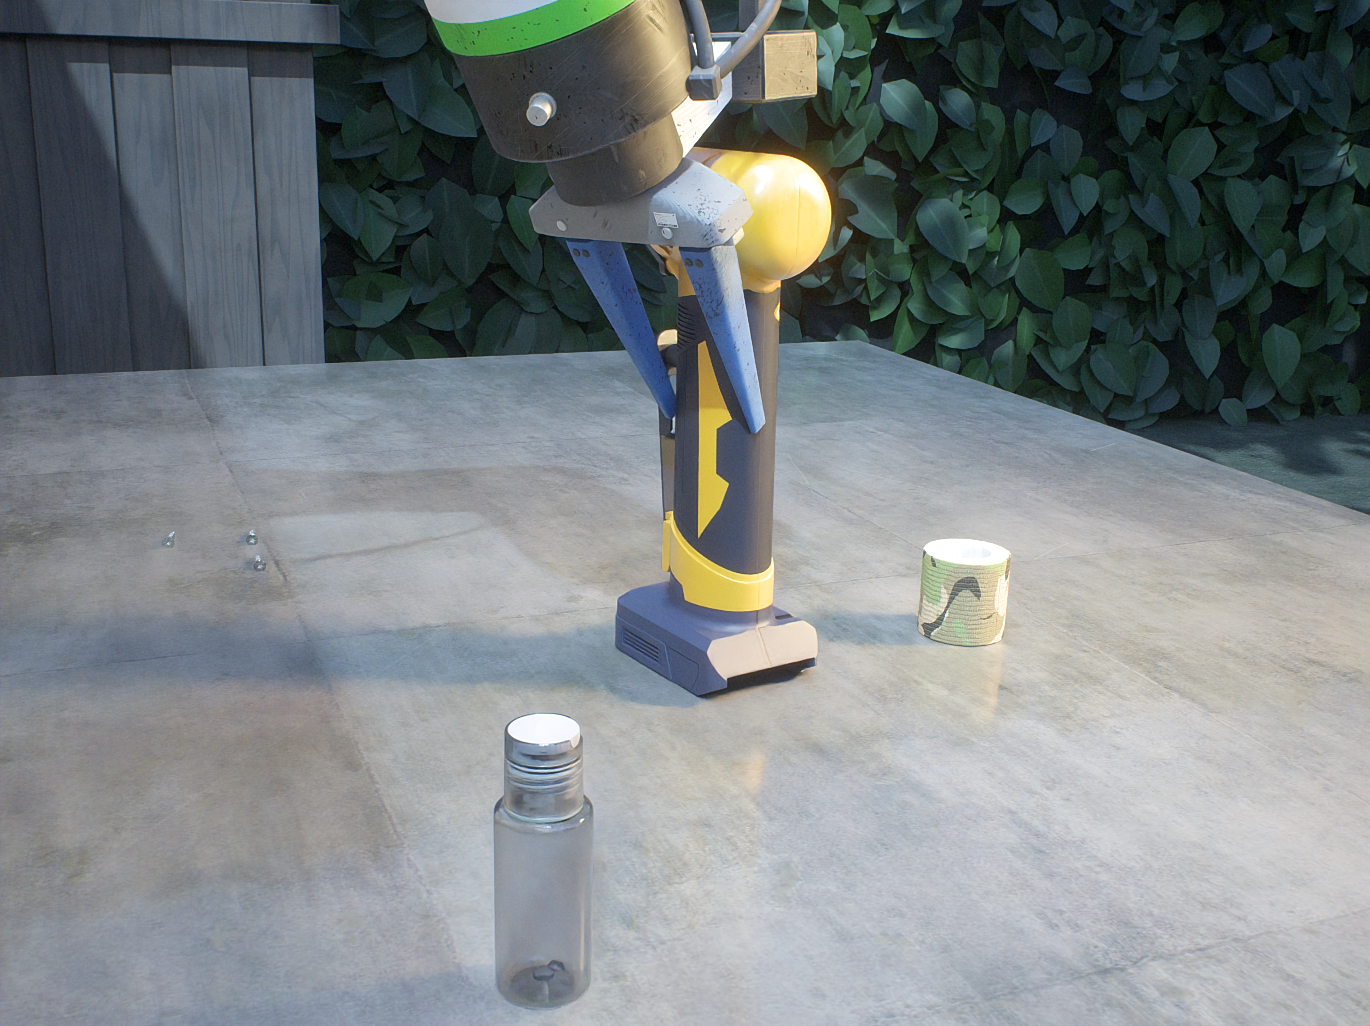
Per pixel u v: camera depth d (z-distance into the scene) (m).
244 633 0.852
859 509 1.138
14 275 2.714
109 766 0.687
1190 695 0.804
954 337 4.662
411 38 3.790
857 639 0.871
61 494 1.115
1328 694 0.811
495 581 0.952
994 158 4.527
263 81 2.779
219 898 0.580
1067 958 0.557
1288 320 5.241
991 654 0.854
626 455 1.280
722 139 4.292
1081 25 4.501
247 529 1.044
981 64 4.419
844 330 4.595
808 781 0.692
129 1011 0.510
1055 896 0.600
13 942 0.547
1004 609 0.873
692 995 0.528
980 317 4.698
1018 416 1.478
